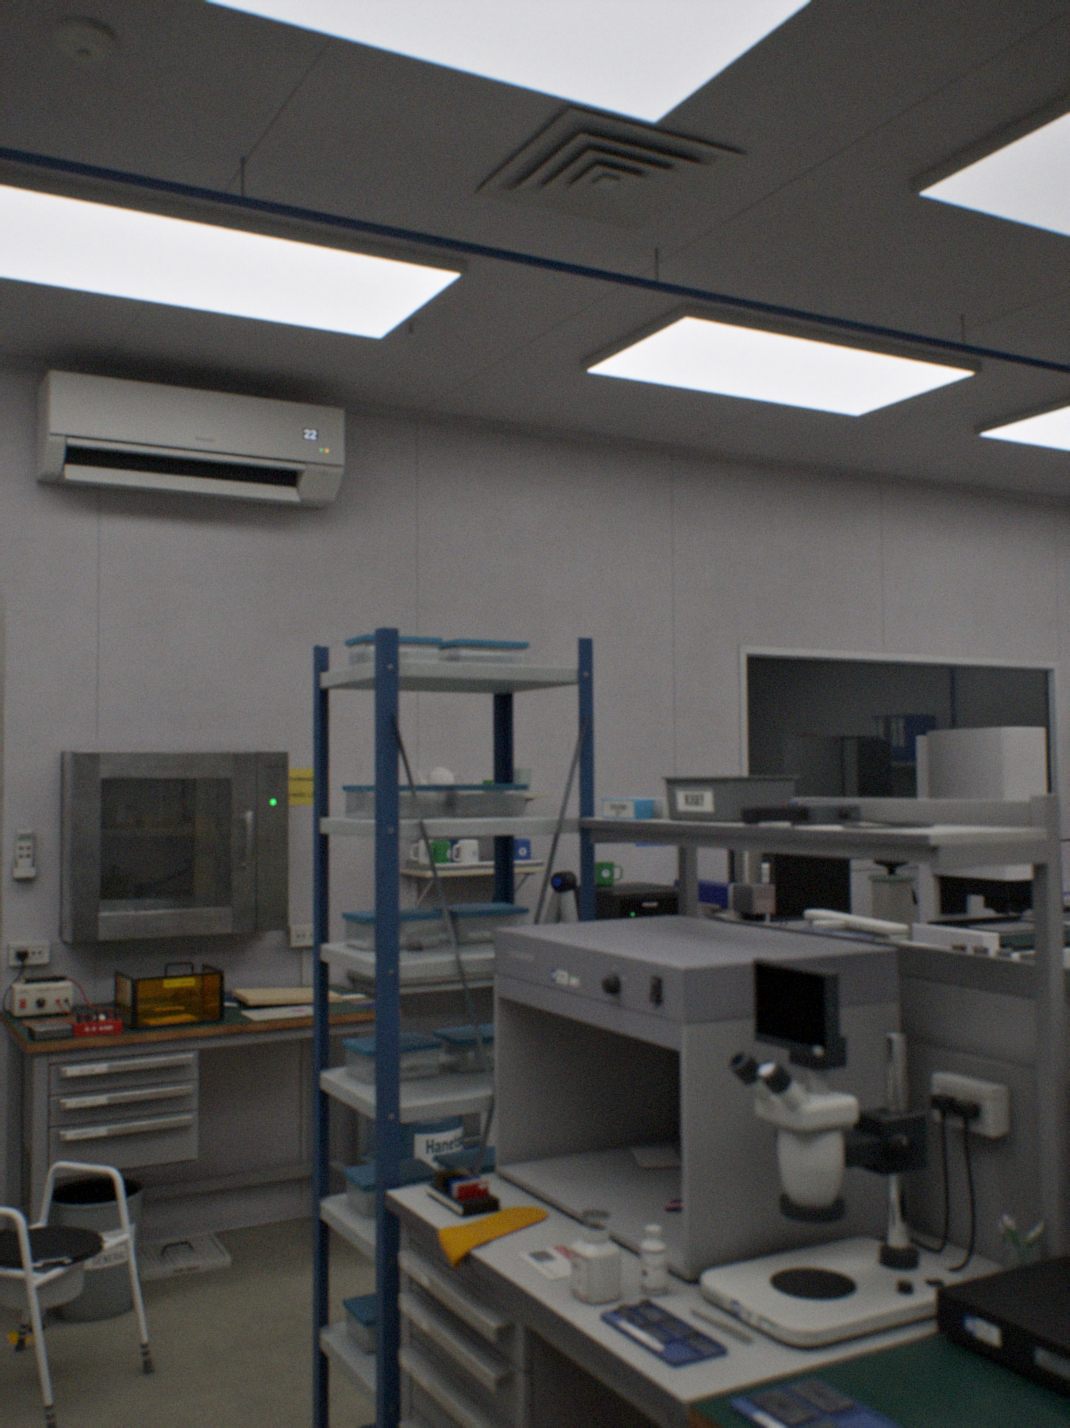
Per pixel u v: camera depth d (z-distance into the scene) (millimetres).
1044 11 2419
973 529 6366
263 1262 4222
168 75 2617
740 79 2647
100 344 4214
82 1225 3759
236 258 3445
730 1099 1987
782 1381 1629
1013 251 3521
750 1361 1686
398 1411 2413
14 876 4233
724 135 2876
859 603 6004
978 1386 1612
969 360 4435
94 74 2611
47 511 4363
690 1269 1940
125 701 4454
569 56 2496
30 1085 4049
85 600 4407
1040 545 6580
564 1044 2551
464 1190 2281
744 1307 1796
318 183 3093
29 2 2369
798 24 2455
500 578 5145
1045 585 6583
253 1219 4574
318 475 4597
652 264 3593
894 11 2416
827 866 5361
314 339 4181
